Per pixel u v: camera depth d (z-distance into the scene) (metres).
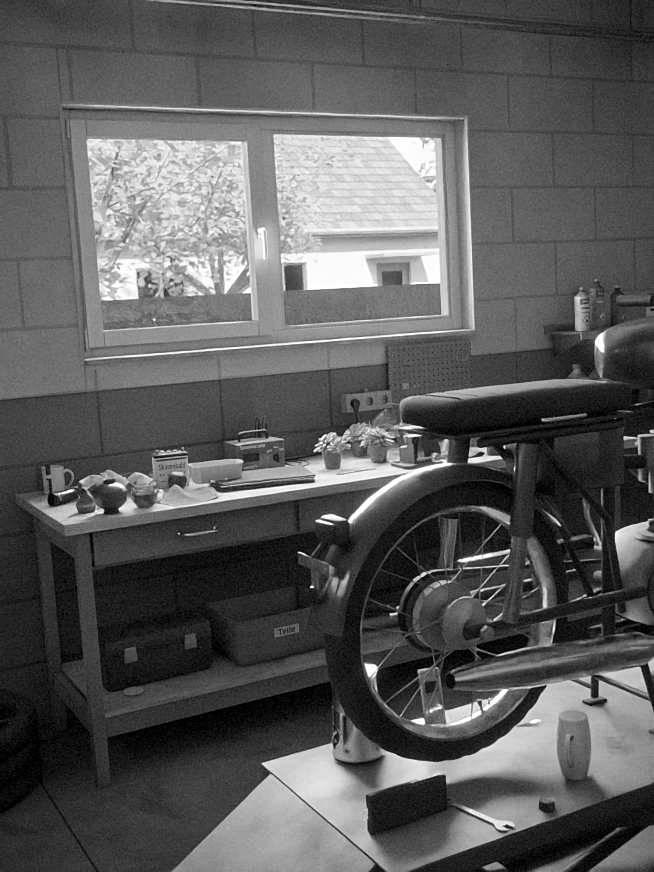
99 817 3.274
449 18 4.380
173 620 3.826
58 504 3.606
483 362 4.850
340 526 2.202
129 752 3.737
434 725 2.419
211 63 4.104
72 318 3.935
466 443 2.510
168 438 4.155
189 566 4.247
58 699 3.941
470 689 2.208
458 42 4.632
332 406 4.495
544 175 4.920
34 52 3.786
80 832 3.187
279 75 4.244
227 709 4.079
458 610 2.356
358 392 4.549
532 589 2.637
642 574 2.592
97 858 3.031
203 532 3.513
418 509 2.292
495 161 4.782
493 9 4.704
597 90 5.025
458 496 2.338
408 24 4.505
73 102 3.862
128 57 3.948
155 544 3.485
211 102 4.117
